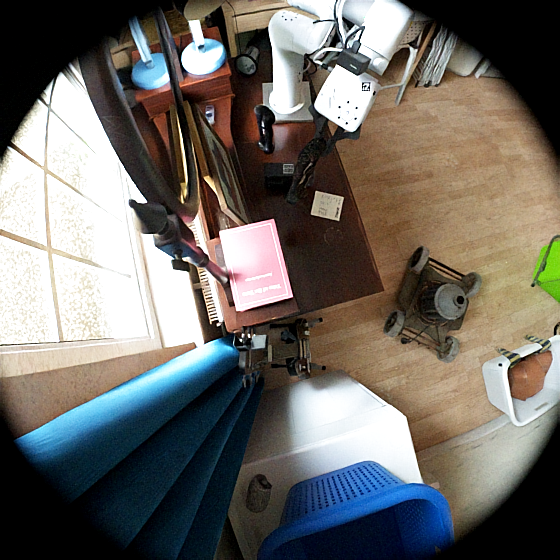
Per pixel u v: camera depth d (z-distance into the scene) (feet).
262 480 2.212
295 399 3.977
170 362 2.070
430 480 3.939
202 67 2.473
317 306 2.752
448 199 5.617
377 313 5.301
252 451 2.606
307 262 2.808
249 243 2.087
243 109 3.034
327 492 1.957
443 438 4.995
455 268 5.425
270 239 2.092
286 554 1.813
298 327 4.024
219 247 2.280
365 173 5.671
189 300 3.277
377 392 5.111
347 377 4.376
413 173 5.684
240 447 2.229
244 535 2.251
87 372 1.331
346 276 2.792
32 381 0.967
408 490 1.523
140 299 3.081
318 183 2.918
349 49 1.246
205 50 2.465
